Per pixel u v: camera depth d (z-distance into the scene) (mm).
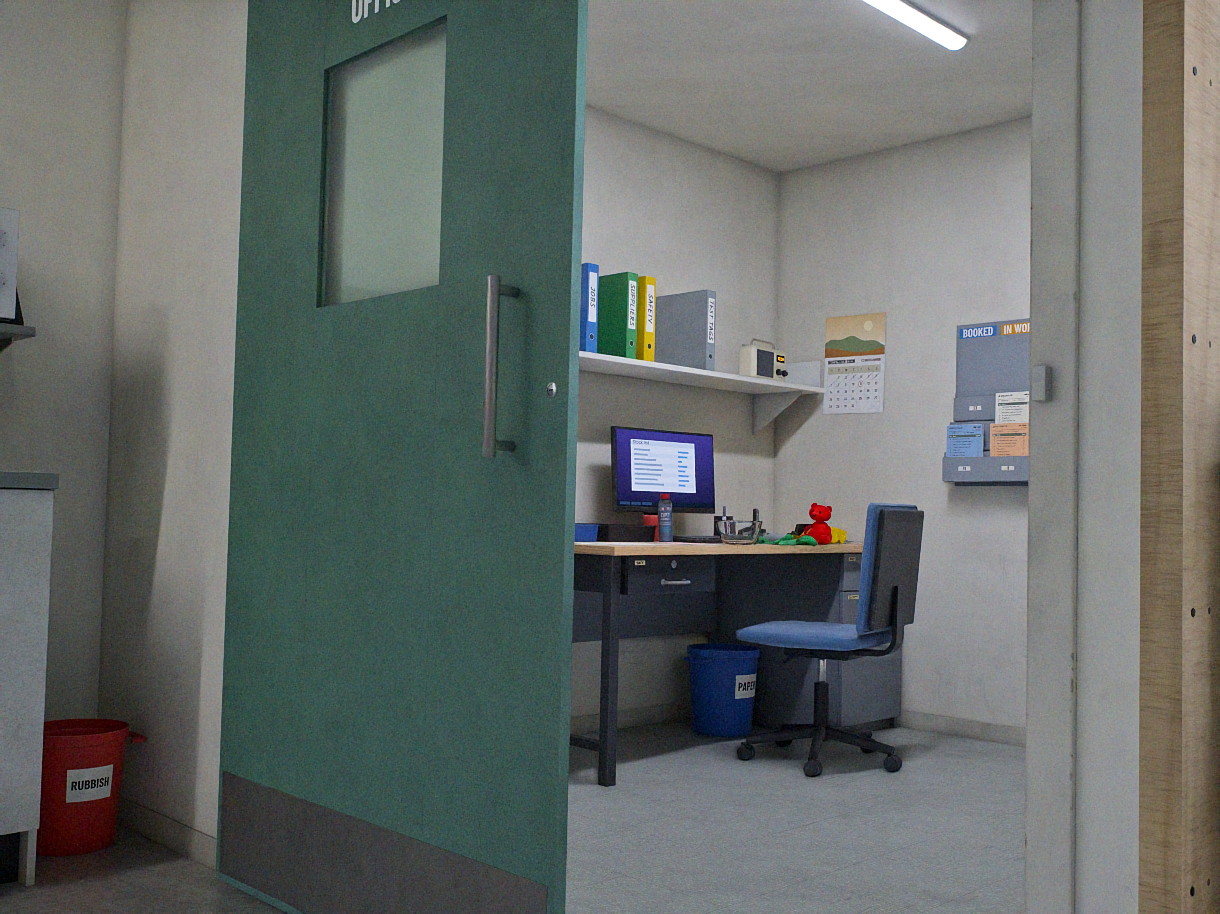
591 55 4115
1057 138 1408
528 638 1969
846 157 5210
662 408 4911
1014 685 4568
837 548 4511
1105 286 1370
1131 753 1325
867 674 4696
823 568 4658
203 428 2927
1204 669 1338
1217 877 1357
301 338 2523
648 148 4873
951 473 4683
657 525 4415
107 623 3272
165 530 3048
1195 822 1312
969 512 4734
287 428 2547
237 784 2624
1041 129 1422
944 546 4804
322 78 2513
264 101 2685
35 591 2628
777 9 3705
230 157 2894
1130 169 1356
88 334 3289
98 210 3313
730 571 4985
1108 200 1373
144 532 3134
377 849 2241
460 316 2139
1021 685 4548
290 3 2623
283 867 2473
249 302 2690
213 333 2913
